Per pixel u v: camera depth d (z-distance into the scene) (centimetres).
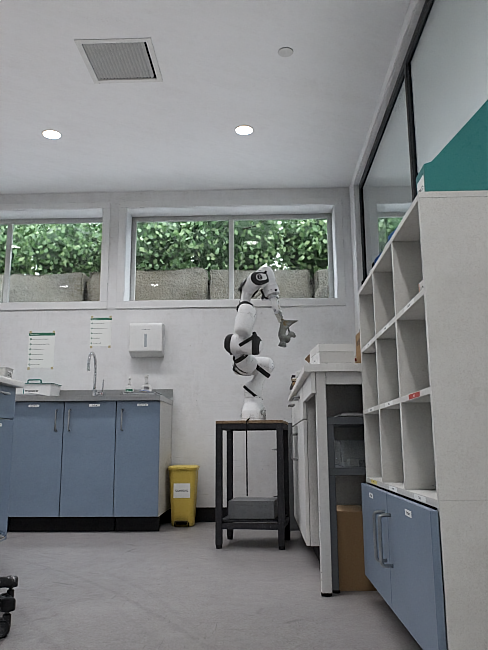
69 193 525.6
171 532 415.8
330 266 525.7
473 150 165.6
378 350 212.9
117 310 504.9
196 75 360.2
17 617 212.0
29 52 338.1
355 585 246.8
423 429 174.7
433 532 137.9
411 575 157.3
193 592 246.1
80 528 423.8
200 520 471.0
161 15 309.7
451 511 138.4
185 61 347.0
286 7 304.7
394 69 337.7
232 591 247.3
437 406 142.9
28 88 372.1
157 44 332.1
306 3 302.0
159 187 516.3
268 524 347.2
